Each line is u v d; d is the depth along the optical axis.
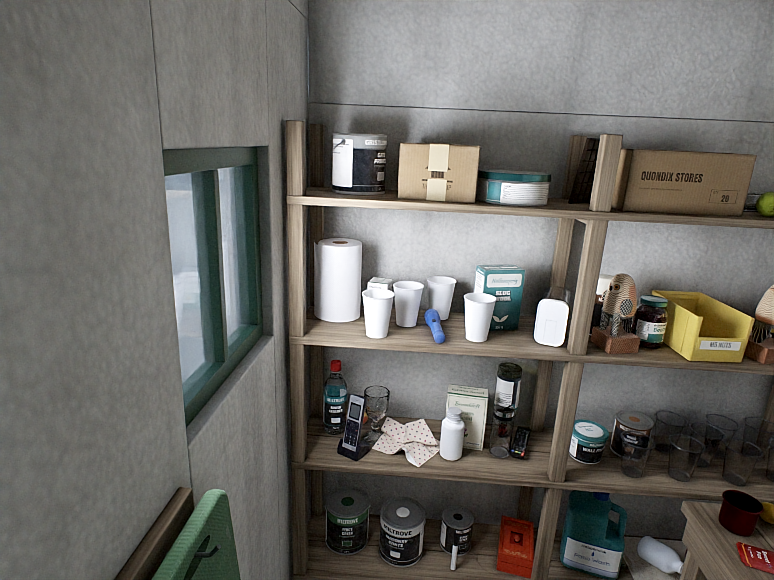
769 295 1.309
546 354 1.316
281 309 1.304
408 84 1.436
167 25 0.652
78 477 0.527
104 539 0.580
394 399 1.730
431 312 1.462
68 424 0.506
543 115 1.437
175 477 0.752
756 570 1.170
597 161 1.203
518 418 1.721
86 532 0.546
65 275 0.489
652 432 1.704
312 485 1.803
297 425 1.430
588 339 1.426
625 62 1.385
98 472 0.561
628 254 1.536
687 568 1.397
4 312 0.418
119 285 0.580
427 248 1.570
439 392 1.711
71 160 0.488
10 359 0.428
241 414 1.036
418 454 1.501
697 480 1.466
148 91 0.616
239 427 1.029
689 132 1.426
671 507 1.784
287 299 1.361
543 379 1.628
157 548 0.663
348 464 1.467
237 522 1.052
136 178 0.601
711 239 1.508
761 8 1.328
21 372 0.441
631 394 1.669
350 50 1.420
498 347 1.341
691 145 1.436
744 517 1.254
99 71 0.522
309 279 1.624
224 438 0.947
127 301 0.598
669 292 1.494
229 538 0.803
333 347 1.688
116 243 0.569
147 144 0.621
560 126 1.443
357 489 1.750
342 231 1.572
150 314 0.652
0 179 0.406
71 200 0.491
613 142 1.160
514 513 1.833
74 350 0.508
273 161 1.156
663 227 1.506
